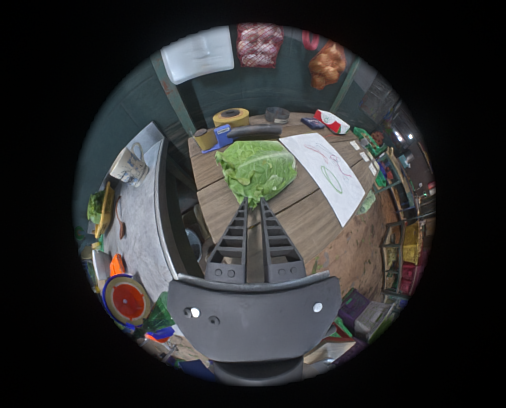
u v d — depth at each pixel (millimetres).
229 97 216
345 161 232
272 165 117
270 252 63
